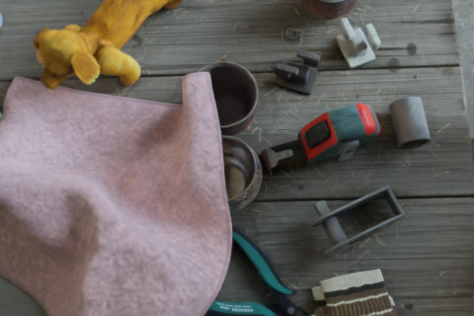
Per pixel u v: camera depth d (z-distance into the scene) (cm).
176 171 60.0
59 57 57.9
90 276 51.7
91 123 67.8
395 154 64.9
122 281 51.4
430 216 62.7
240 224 63.7
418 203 63.2
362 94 67.1
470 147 64.6
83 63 58.8
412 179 64.0
